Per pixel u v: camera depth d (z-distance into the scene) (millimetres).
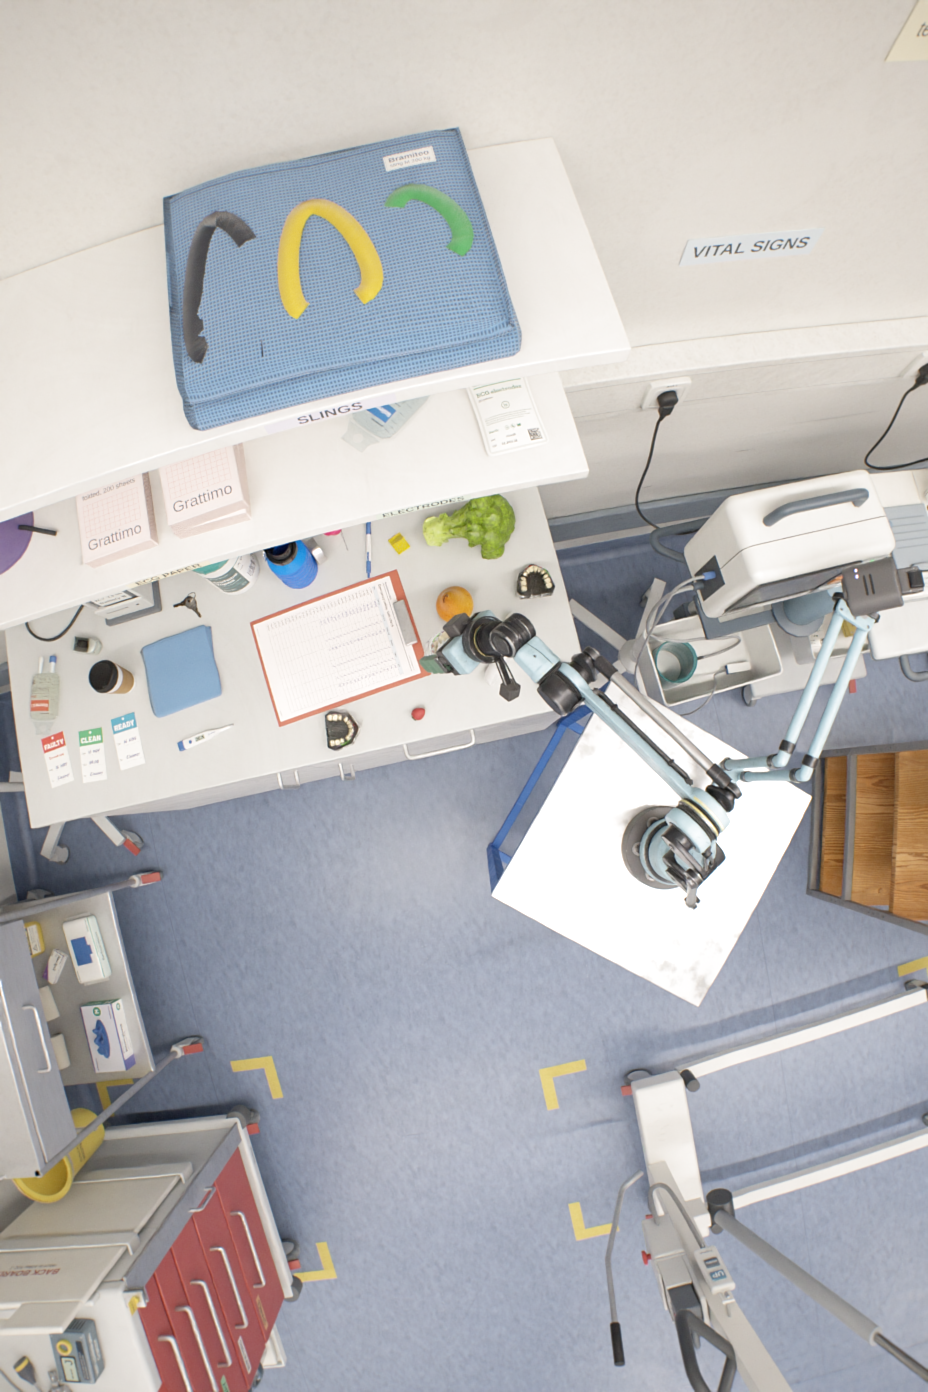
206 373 518
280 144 540
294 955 2122
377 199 528
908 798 1635
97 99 449
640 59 513
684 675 1465
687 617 1436
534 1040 2085
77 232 572
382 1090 2086
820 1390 1960
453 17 451
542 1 449
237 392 536
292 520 843
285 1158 2077
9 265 583
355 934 2122
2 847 2042
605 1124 2058
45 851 2035
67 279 591
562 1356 2001
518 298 574
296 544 1150
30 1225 1383
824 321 1005
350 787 2152
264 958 2124
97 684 1168
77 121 462
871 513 860
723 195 701
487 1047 2087
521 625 874
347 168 535
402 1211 2055
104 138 485
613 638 2026
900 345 1009
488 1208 2048
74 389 581
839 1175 2019
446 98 527
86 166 506
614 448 1413
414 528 1278
